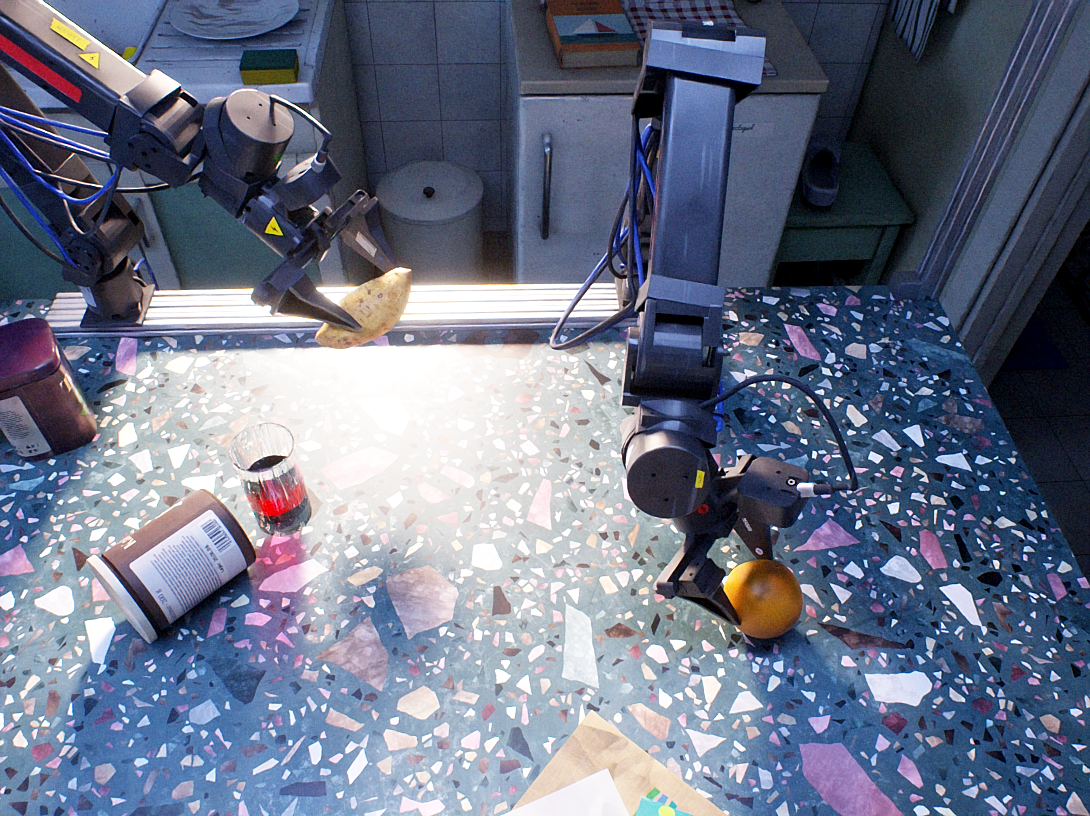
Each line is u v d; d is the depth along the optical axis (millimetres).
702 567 700
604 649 775
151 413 938
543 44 1571
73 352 995
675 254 657
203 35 1557
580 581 820
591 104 1525
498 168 2287
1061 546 865
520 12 1655
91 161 1588
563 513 871
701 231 655
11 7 737
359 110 2129
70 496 862
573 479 900
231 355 1000
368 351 1013
